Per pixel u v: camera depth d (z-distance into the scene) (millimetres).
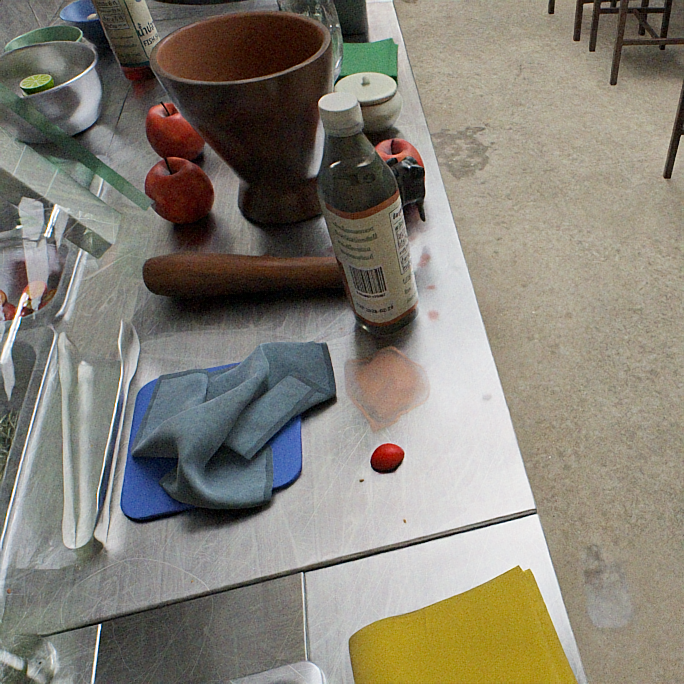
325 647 439
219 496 478
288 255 685
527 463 1582
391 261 561
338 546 486
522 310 1915
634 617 1369
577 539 1469
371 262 546
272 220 708
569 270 2048
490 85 2787
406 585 472
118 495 493
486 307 1909
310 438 543
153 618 439
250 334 610
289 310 634
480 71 2865
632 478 1585
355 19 1022
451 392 588
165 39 610
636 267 2089
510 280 1993
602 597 1390
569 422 1673
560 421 1672
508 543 501
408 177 649
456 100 2677
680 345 1885
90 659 417
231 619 444
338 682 426
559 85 2843
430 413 571
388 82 825
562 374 1773
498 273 2008
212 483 493
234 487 494
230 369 573
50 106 739
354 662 425
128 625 434
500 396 590
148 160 776
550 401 1710
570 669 436
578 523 1495
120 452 517
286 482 509
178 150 748
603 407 1714
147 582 454
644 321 1934
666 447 1652
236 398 504
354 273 557
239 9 1080
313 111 634
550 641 446
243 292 630
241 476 505
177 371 574
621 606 1381
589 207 2273
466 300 665
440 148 2430
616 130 2634
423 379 594
